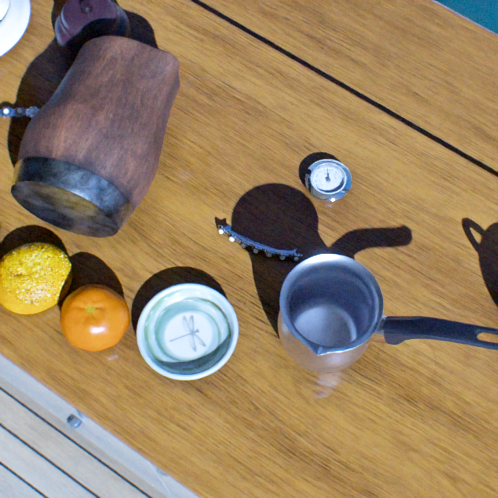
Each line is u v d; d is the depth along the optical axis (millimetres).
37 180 772
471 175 931
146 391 811
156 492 1585
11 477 1583
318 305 854
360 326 840
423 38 1083
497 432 811
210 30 998
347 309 850
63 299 847
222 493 774
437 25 1093
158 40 988
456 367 837
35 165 778
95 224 824
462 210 912
